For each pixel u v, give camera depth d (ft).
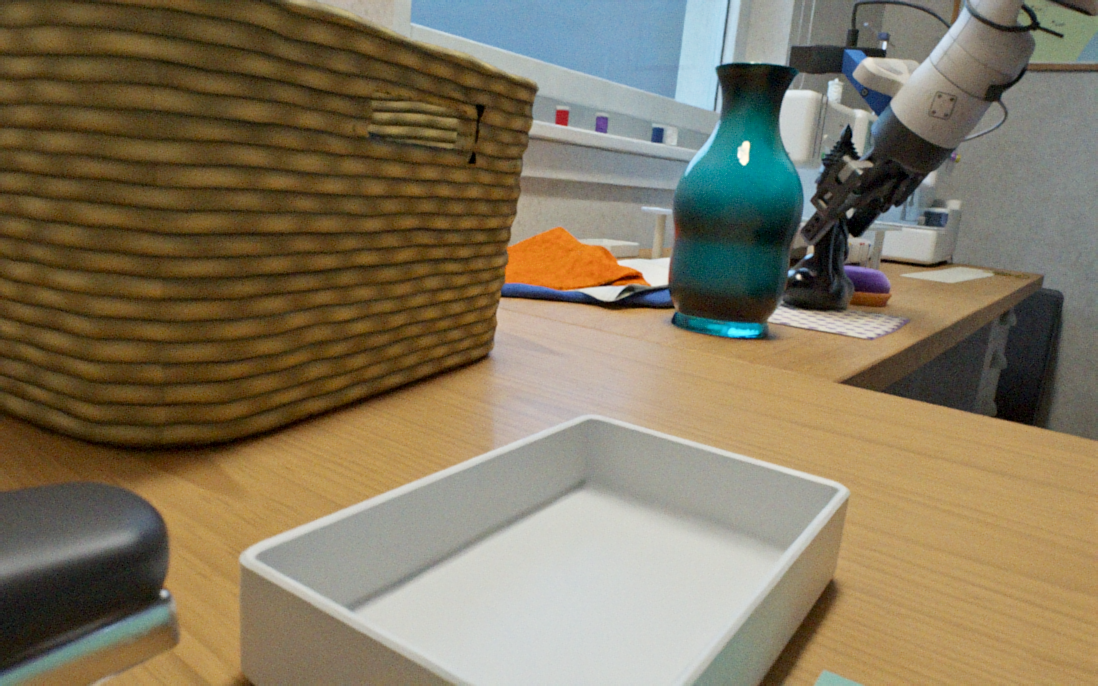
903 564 0.830
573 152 4.247
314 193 1.002
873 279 2.962
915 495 1.036
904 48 8.218
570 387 1.416
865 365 1.867
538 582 0.704
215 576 0.683
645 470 0.893
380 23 3.103
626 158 4.693
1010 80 2.179
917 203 5.850
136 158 0.833
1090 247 7.423
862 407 1.467
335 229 1.056
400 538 0.671
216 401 0.951
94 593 0.348
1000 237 7.888
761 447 1.176
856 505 0.983
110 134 0.822
